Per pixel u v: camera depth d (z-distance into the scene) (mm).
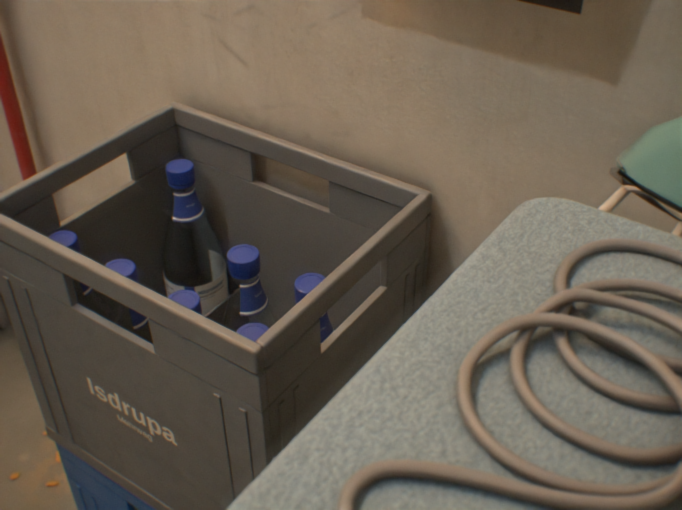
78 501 1069
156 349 717
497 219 793
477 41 707
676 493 322
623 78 646
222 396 691
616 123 669
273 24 838
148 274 1030
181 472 821
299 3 803
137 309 697
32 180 827
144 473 878
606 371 389
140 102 1040
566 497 323
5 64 1133
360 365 807
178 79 972
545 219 492
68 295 764
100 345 778
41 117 1203
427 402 373
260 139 901
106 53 1030
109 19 992
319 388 744
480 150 764
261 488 336
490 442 347
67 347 825
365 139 843
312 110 867
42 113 1195
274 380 666
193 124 955
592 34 643
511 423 363
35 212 844
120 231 960
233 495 775
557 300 405
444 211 828
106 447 903
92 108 1112
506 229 484
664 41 613
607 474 341
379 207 853
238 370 654
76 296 774
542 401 374
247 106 924
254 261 802
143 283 1028
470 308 426
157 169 978
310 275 780
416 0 722
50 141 1223
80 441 940
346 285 715
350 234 900
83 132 1156
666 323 398
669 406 365
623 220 491
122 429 852
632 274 449
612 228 484
